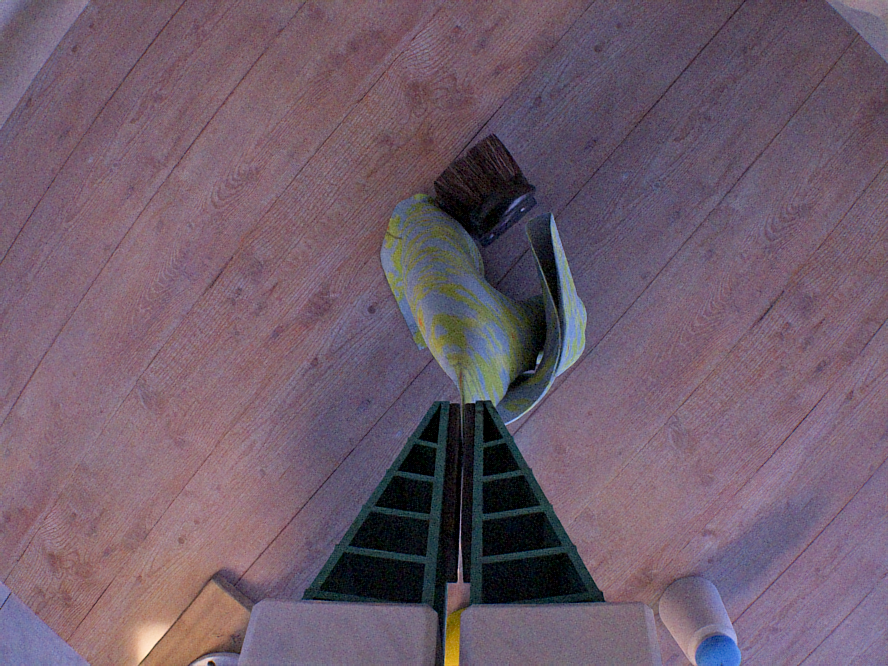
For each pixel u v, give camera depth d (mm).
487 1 583
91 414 656
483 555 111
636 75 582
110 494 665
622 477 627
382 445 638
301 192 615
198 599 653
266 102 607
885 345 594
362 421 637
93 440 659
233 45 602
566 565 100
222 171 617
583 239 603
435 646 84
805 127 576
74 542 676
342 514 649
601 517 633
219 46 603
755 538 625
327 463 644
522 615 85
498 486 115
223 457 651
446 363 175
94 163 624
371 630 84
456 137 600
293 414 640
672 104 583
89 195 629
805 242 589
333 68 599
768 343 603
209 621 656
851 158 576
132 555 672
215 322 635
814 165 580
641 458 623
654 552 633
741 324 602
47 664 1719
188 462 654
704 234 595
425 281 258
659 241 599
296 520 653
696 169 589
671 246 598
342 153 608
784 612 633
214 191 620
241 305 631
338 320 627
